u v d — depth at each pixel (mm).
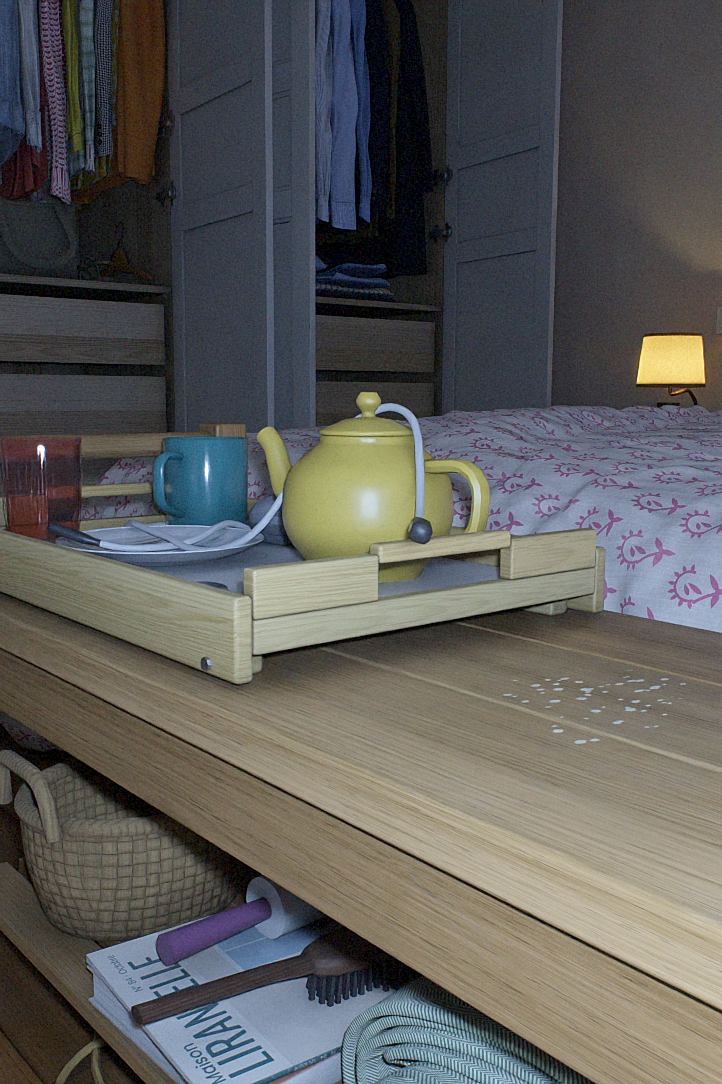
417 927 444
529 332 3097
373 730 504
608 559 936
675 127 3310
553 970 386
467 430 1303
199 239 2658
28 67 2529
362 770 452
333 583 603
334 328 3179
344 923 485
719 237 3225
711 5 3181
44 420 2635
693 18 3231
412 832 427
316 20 3074
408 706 544
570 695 565
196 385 2733
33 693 759
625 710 539
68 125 2696
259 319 2432
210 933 800
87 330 2681
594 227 3582
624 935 347
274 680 592
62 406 2661
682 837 383
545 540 718
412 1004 607
